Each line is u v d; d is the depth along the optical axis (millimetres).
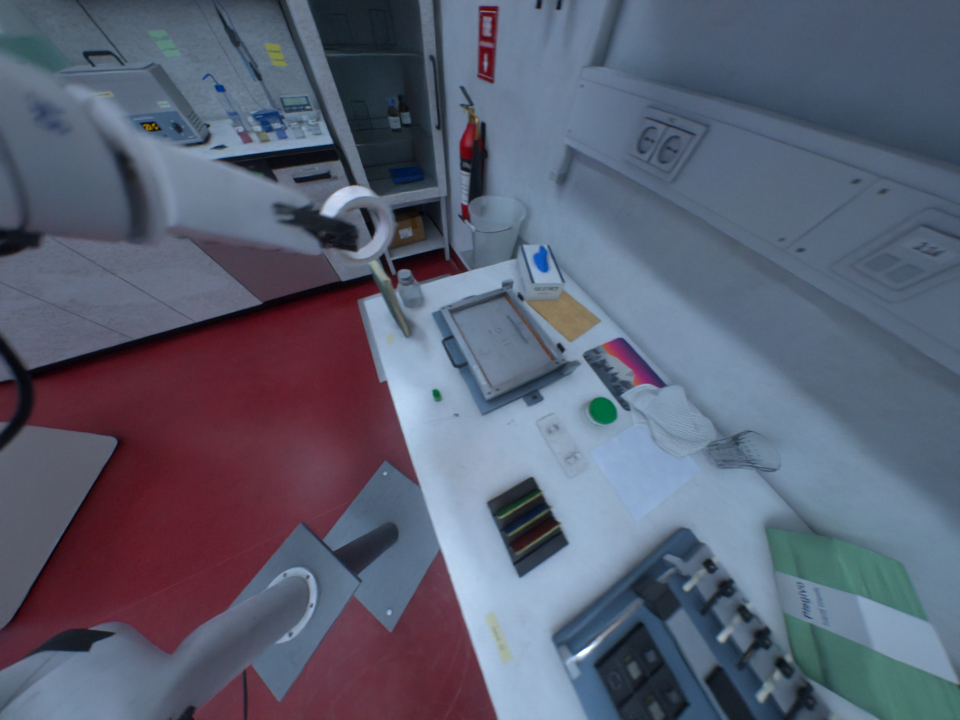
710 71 345
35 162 80
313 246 190
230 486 1055
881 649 277
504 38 668
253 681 748
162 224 118
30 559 829
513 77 697
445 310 634
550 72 584
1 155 74
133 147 101
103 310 1160
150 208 112
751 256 387
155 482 1044
